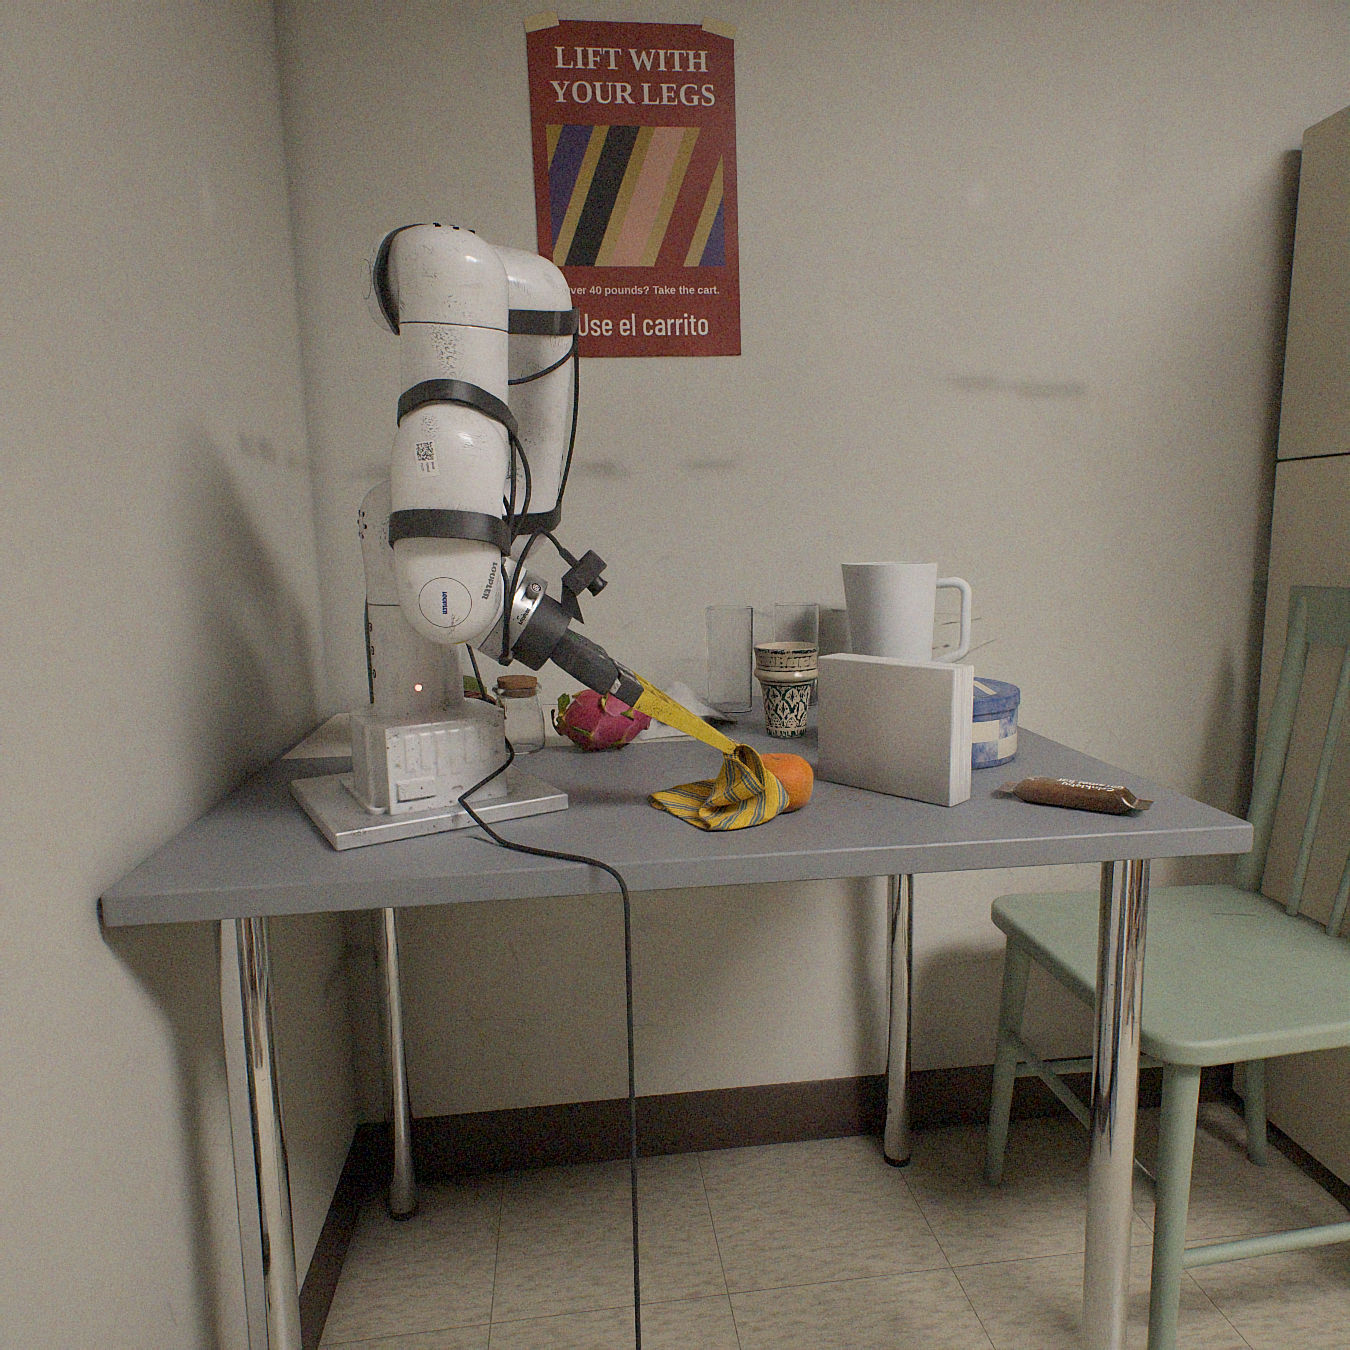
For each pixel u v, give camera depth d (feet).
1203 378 4.790
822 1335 3.868
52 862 2.046
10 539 1.934
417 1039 4.743
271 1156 2.533
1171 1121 3.378
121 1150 2.313
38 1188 1.961
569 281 4.318
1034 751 3.449
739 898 4.862
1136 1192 4.666
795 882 4.890
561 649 2.469
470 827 2.661
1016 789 2.811
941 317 4.572
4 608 1.904
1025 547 4.795
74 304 2.230
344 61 4.080
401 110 4.135
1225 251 4.711
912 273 4.524
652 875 2.371
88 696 2.222
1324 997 3.564
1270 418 4.868
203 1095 2.821
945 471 4.684
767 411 4.527
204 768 2.907
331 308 4.210
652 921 4.818
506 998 4.774
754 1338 3.859
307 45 4.053
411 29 4.096
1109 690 4.968
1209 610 4.977
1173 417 4.799
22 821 1.940
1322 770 4.256
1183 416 4.805
